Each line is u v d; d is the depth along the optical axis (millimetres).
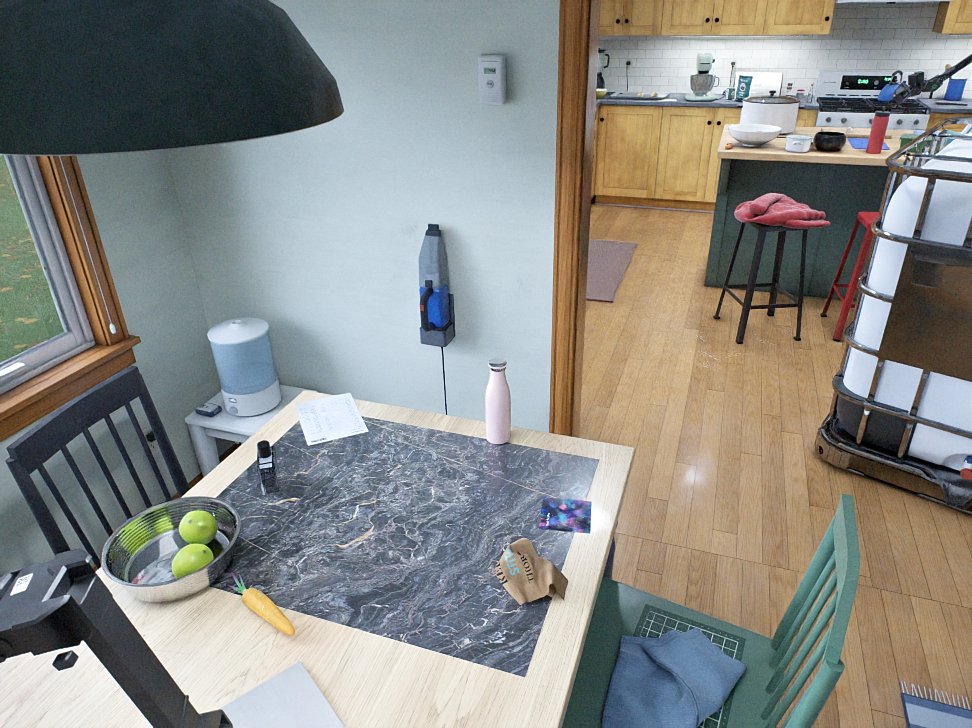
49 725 1006
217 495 1472
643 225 5686
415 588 1226
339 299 2292
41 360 1995
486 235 2008
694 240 5310
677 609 1544
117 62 554
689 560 2299
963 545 2335
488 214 1976
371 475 1523
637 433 2974
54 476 2023
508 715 1006
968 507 2506
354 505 1433
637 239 5360
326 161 2074
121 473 2260
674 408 3149
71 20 553
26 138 554
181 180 2287
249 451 1615
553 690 1041
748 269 4331
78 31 552
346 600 1205
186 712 761
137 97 556
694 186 5885
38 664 1100
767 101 4129
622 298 4314
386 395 2413
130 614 1187
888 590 2166
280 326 2432
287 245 2263
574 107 1748
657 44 6023
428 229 2028
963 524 2427
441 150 1936
